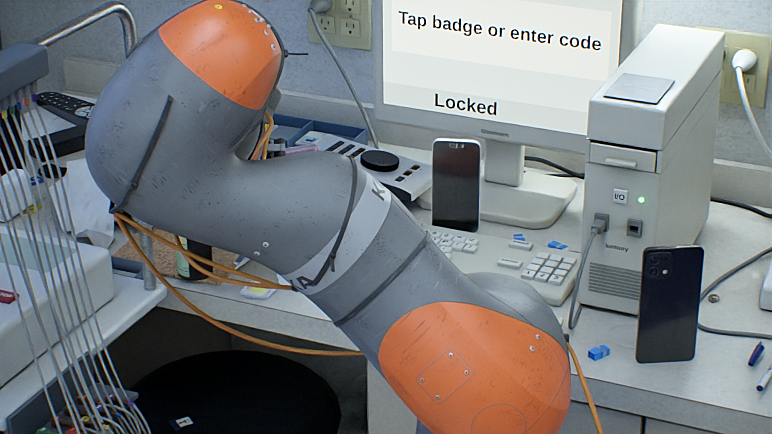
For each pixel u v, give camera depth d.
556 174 2.466
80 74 2.810
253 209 1.472
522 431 1.515
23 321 1.719
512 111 2.309
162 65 1.431
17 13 2.841
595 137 1.972
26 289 1.898
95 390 1.833
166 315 2.692
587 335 2.017
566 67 2.244
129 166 1.437
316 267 1.500
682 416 1.890
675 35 2.176
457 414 1.509
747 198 2.370
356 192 1.503
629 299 2.045
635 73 2.040
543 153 2.484
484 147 2.524
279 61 1.496
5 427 1.780
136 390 2.357
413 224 1.537
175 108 1.425
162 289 2.059
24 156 2.365
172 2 2.689
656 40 2.158
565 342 1.601
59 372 1.747
